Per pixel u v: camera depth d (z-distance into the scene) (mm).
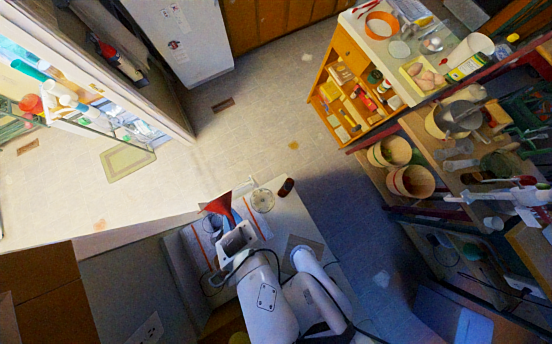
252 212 647
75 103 795
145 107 979
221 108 1853
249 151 1661
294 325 183
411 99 779
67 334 100
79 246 315
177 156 1644
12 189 1558
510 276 771
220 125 1722
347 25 886
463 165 763
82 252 313
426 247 1361
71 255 123
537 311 879
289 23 1756
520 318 855
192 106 1770
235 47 1700
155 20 1061
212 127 1716
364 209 1543
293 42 1973
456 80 756
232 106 1773
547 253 670
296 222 643
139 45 1034
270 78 1855
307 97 1804
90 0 741
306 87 1832
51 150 1650
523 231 691
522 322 836
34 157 1633
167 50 1268
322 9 1796
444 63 793
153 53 1561
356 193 1576
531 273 685
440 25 879
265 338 168
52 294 103
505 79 1892
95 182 1580
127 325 331
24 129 1595
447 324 1095
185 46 1310
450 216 945
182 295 498
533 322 853
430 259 1339
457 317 1057
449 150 792
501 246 773
